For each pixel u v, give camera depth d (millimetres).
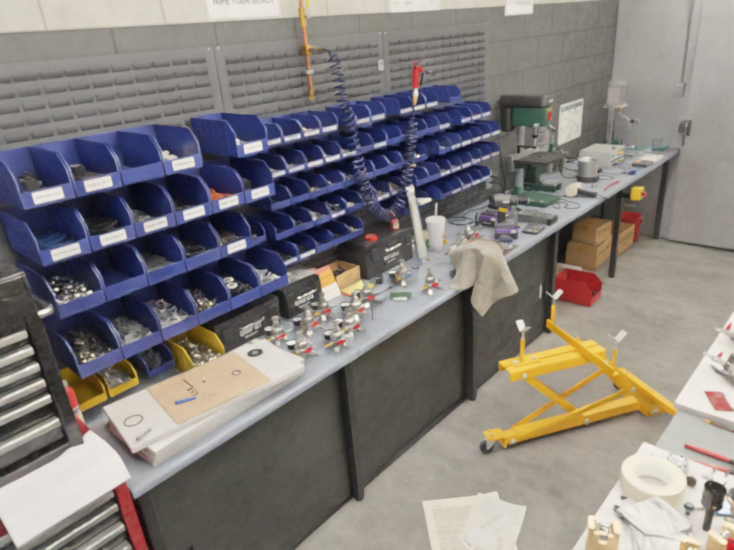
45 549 1425
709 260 4665
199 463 1894
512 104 3597
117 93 1947
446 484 2621
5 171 1540
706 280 4334
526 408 3085
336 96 2660
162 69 2031
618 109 5087
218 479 1972
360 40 2705
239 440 2004
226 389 1877
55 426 1481
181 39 2071
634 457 1332
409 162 2843
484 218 3398
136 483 1617
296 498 2305
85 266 1787
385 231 2922
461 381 3153
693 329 3696
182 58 2068
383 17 2801
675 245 5016
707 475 1312
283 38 2396
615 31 4881
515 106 3590
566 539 2295
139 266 1859
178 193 2098
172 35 2043
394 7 2838
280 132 2237
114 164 1713
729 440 1443
